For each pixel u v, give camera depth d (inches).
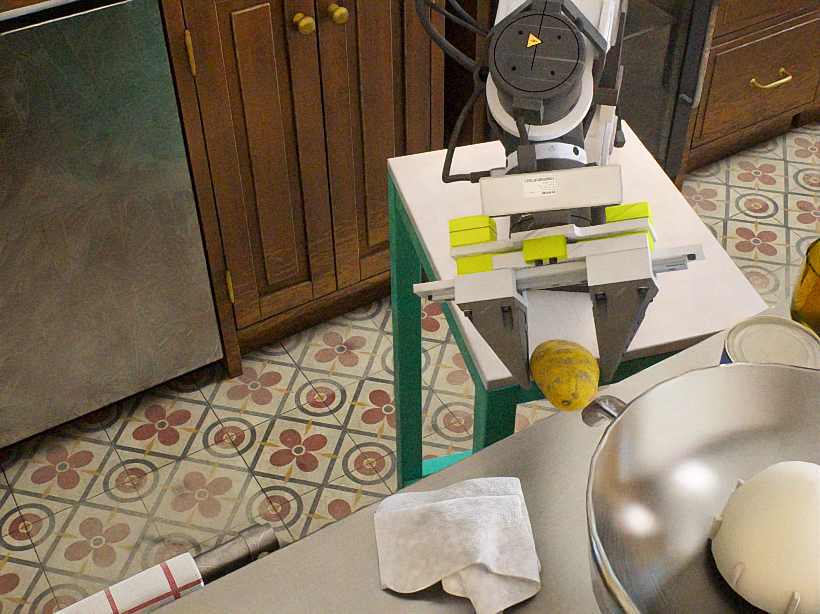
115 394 79.88
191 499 77.35
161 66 65.99
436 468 68.90
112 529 75.48
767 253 97.21
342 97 75.37
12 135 63.45
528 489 33.55
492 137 84.86
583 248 28.42
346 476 78.77
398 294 57.35
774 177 105.87
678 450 22.59
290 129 75.04
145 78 65.89
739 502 19.82
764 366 22.36
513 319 29.02
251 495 77.56
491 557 30.42
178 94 68.31
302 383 85.77
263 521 75.86
